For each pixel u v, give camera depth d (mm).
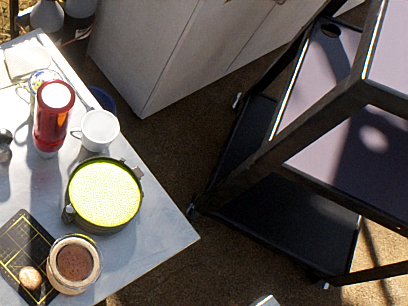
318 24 1397
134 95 1804
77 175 861
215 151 1914
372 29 898
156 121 1994
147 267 831
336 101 889
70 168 936
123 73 1805
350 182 1130
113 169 866
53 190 912
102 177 858
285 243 1520
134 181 853
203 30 1377
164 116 2006
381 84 819
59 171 933
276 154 1121
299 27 1933
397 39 878
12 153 953
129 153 951
